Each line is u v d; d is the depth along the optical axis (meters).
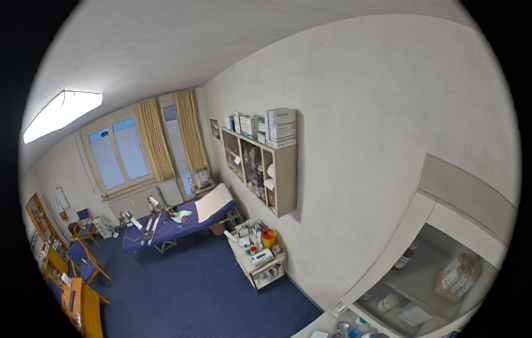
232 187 2.765
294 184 1.055
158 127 2.492
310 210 1.033
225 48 0.804
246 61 1.129
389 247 0.269
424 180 0.223
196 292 1.562
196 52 0.754
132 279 1.444
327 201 0.868
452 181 0.194
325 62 0.585
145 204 2.715
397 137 0.441
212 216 2.076
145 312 1.015
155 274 1.683
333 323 0.653
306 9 0.368
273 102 1.019
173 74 1.164
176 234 1.813
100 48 0.197
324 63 0.592
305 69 0.696
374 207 0.602
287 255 1.622
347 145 0.654
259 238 1.602
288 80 0.827
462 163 0.224
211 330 1.073
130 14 0.152
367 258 0.678
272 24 0.518
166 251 2.154
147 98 2.214
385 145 0.495
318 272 1.161
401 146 0.436
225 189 2.426
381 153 0.519
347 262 0.826
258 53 0.961
